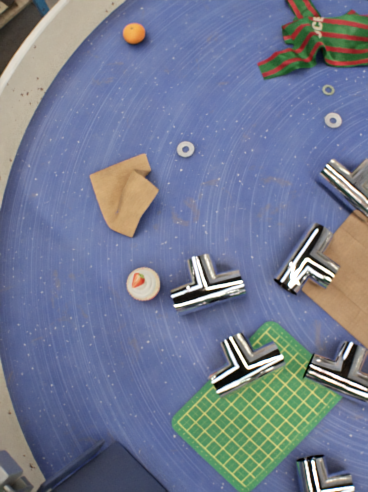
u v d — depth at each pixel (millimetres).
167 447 1006
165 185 1159
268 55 1220
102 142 1210
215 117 1190
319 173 1121
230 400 1014
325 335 1027
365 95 1159
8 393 1074
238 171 1146
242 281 1079
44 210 1182
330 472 950
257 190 1129
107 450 965
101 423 1035
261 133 1165
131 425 1027
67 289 1123
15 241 1171
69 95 1261
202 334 1060
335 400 986
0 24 2114
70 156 1211
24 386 1076
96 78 1264
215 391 1022
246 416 1001
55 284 1130
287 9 1254
